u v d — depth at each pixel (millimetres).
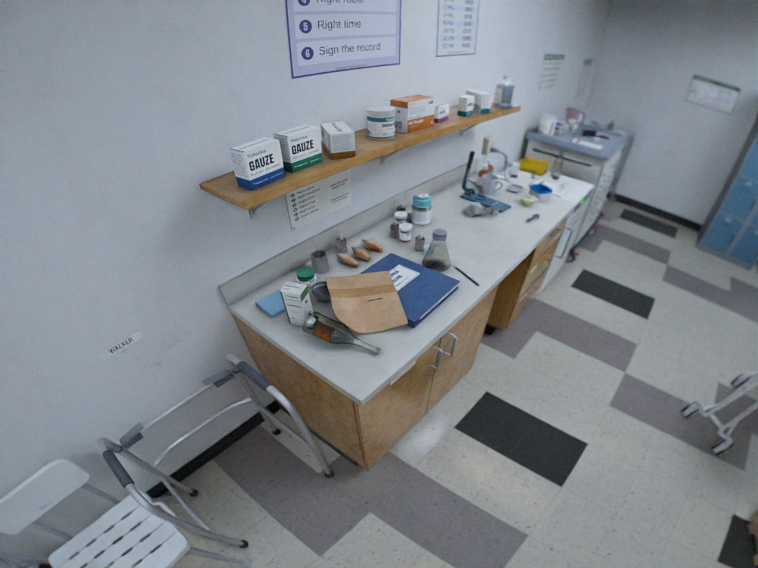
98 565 840
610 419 1786
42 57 513
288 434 1761
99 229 817
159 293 1048
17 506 725
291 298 1107
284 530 1369
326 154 1118
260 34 851
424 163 1765
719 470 1456
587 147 2221
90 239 809
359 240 1588
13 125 544
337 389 1042
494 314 2165
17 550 874
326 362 1085
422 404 1590
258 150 871
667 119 2966
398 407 1342
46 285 762
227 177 997
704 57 2384
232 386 1518
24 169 607
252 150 857
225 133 955
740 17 1942
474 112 1581
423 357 1249
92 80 623
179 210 972
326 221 1467
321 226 1460
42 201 672
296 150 971
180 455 1451
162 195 910
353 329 1149
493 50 1686
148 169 843
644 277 2752
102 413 1049
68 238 762
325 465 1457
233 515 1407
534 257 1790
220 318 1291
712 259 2974
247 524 1378
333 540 1344
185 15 682
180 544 958
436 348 1257
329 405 1219
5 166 571
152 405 1213
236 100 922
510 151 2461
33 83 530
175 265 1049
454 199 1892
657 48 2607
